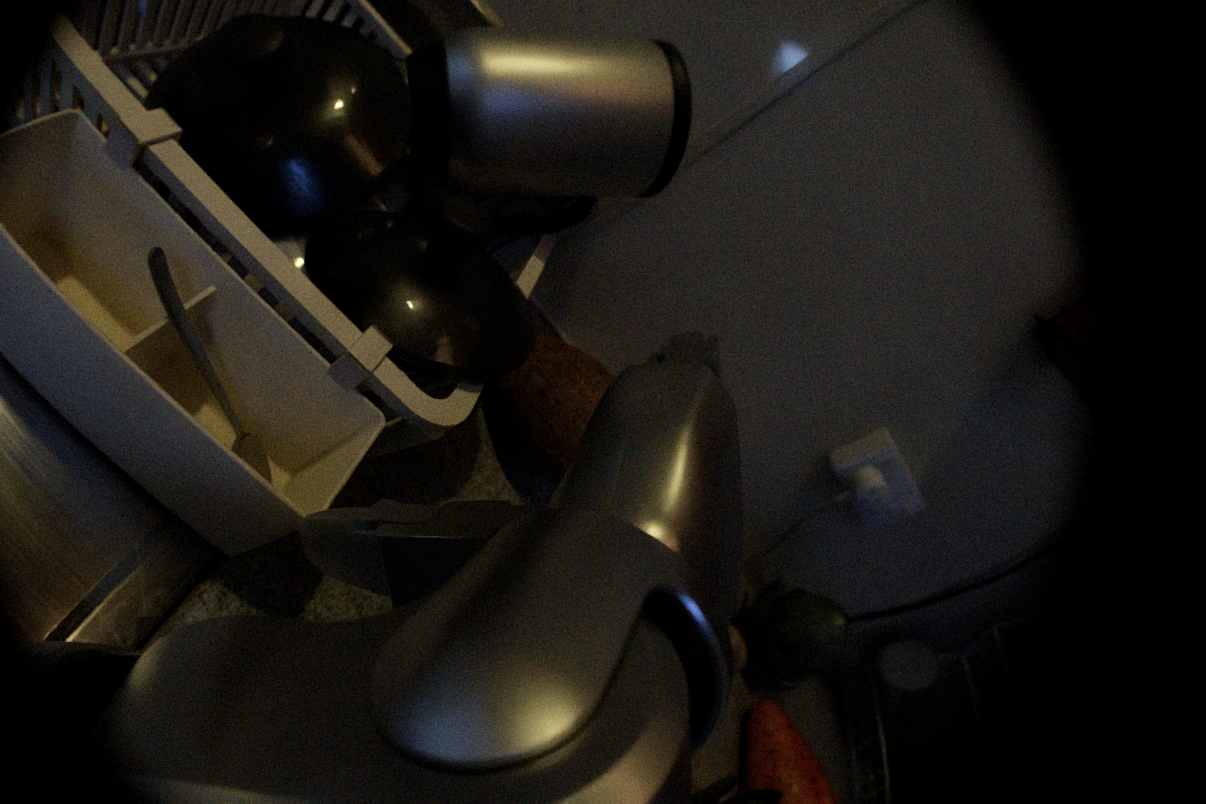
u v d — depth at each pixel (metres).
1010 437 0.507
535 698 0.061
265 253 0.211
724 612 0.126
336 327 0.222
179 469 0.190
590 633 0.072
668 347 0.204
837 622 0.506
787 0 0.388
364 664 0.077
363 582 0.158
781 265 0.497
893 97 0.398
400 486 0.325
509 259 0.481
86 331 0.155
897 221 0.446
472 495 0.369
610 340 0.591
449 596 0.083
